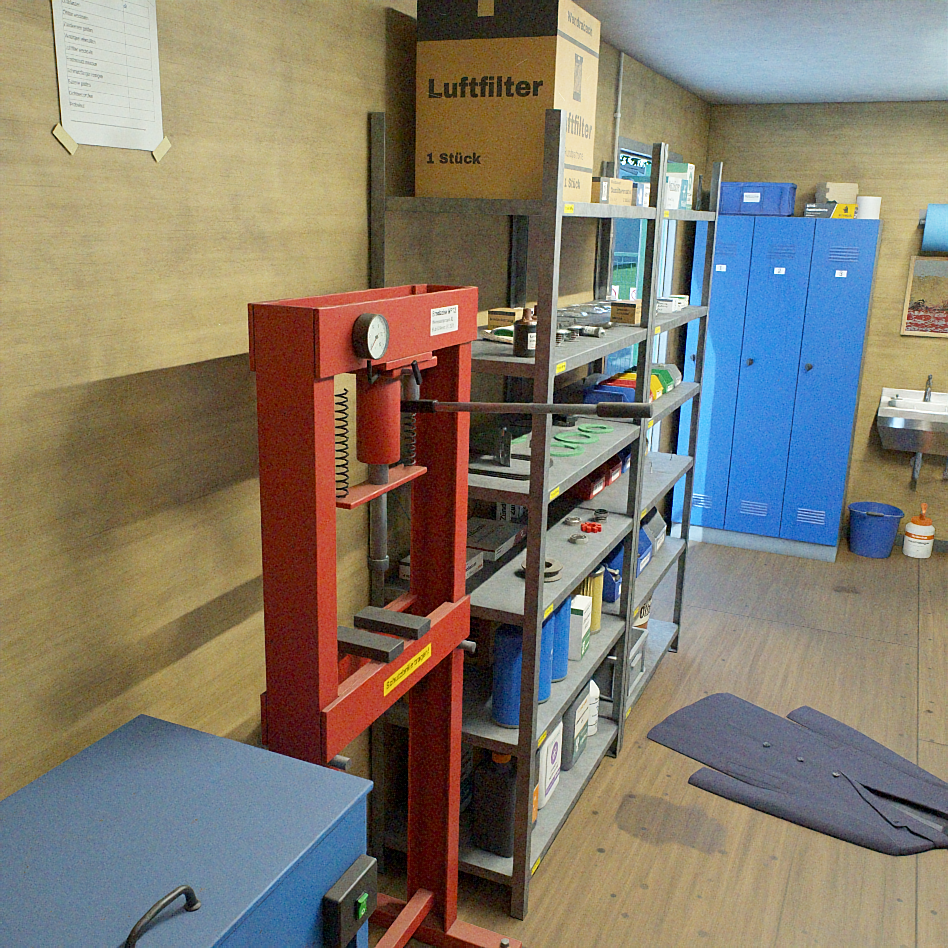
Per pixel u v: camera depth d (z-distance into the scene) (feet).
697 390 12.236
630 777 10.323
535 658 7.531
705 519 17.769
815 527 16.986
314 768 4.907
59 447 4.850
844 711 11.858
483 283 9.369
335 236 6.888
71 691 5.143
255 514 6.448
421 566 7.224
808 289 16.133
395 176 7.551
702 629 14.119
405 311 5.673
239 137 5.794
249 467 6.319
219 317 5.845
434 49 7.004
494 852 8.391
